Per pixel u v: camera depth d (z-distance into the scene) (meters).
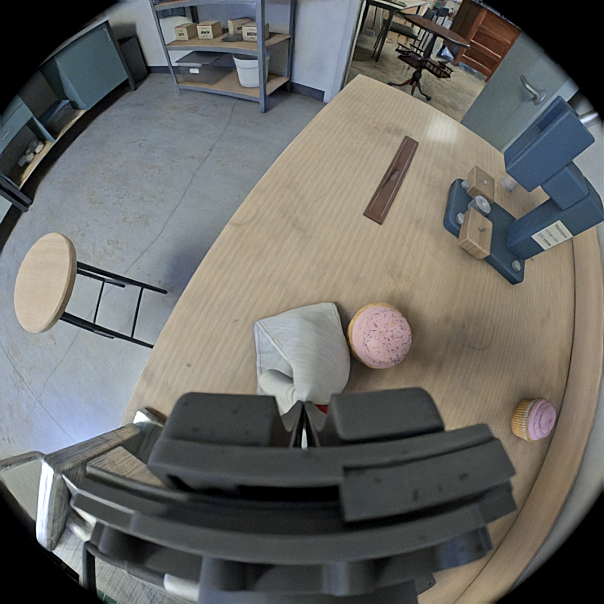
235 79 1.355
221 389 0.227
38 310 0.450
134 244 1.177
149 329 1.093
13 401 0.886
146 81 1.540
